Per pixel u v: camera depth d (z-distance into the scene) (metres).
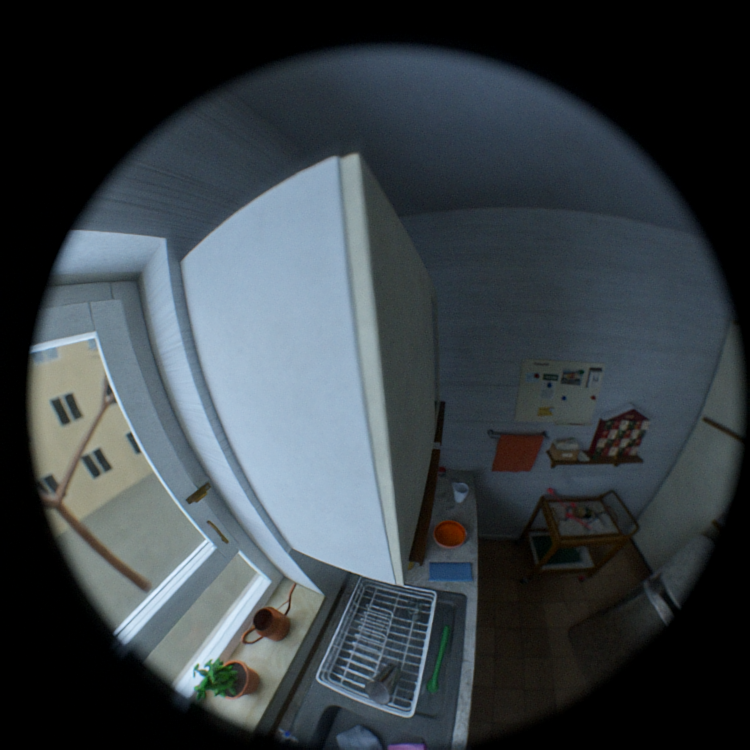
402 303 0.255
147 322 0.262
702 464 0.561
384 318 0.187
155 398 0.302
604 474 1.052
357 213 0.130
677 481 0.736
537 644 0.704
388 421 0.208
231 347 0.226
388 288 0.195
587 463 0.939
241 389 0.250
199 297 0.213
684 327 0.550
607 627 0.451
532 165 0.401
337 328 0.174
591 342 0.829
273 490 0.334
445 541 0.883
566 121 0.197
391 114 0.273
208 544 0.394
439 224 0.854
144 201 0.122
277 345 0.201
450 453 1.374
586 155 0.278
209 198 0.208
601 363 0.836
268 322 0.194
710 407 0.541
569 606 0.849
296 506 0.329
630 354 0.755
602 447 0.935
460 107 0.240
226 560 0.424
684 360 0.604
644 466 0.911
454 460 1.387
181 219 0.181
